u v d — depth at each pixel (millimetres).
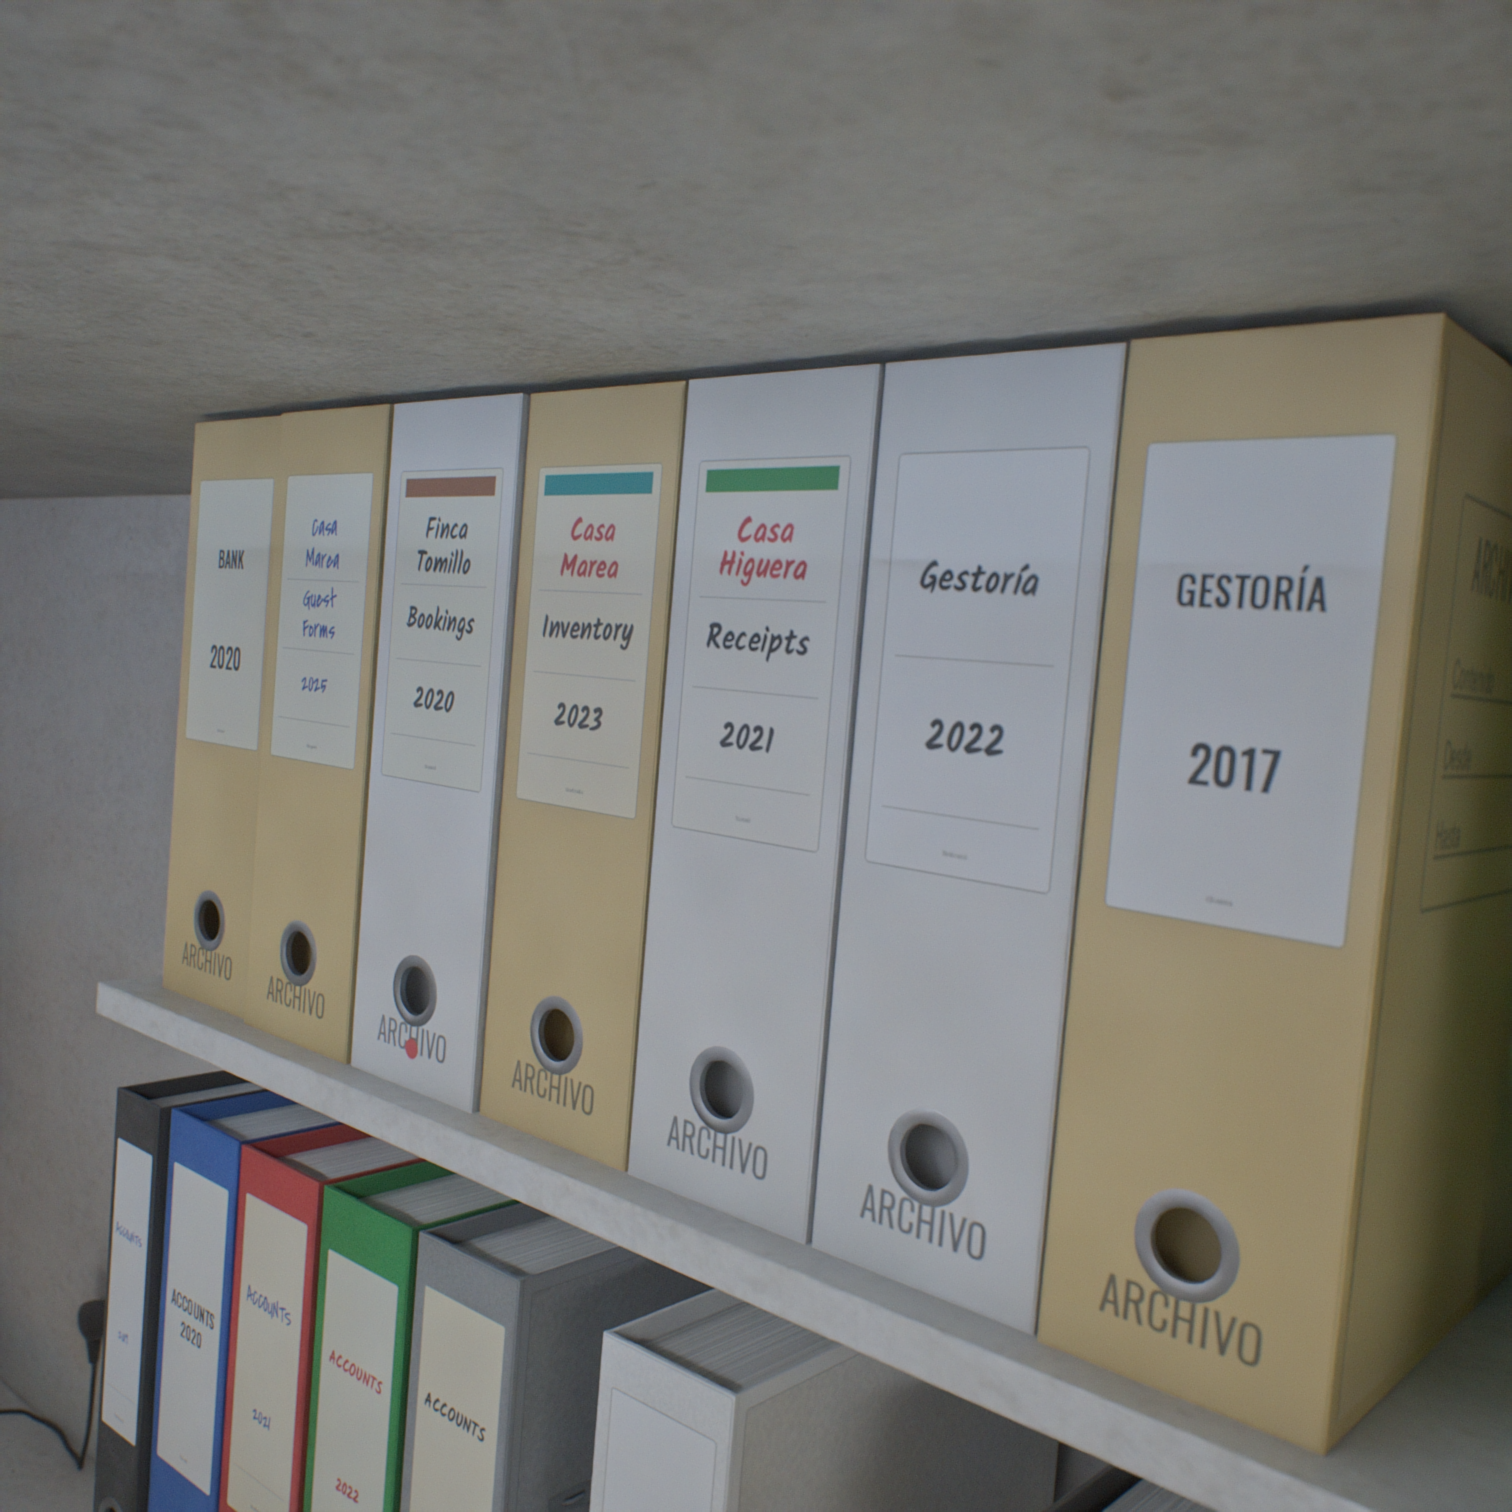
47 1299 1667
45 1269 1671
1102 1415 485
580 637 684
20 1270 1711
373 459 782
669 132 357
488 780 721
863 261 454
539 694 702
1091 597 517
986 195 384
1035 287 468
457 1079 734
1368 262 414
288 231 473
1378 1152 470
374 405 815
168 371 759
